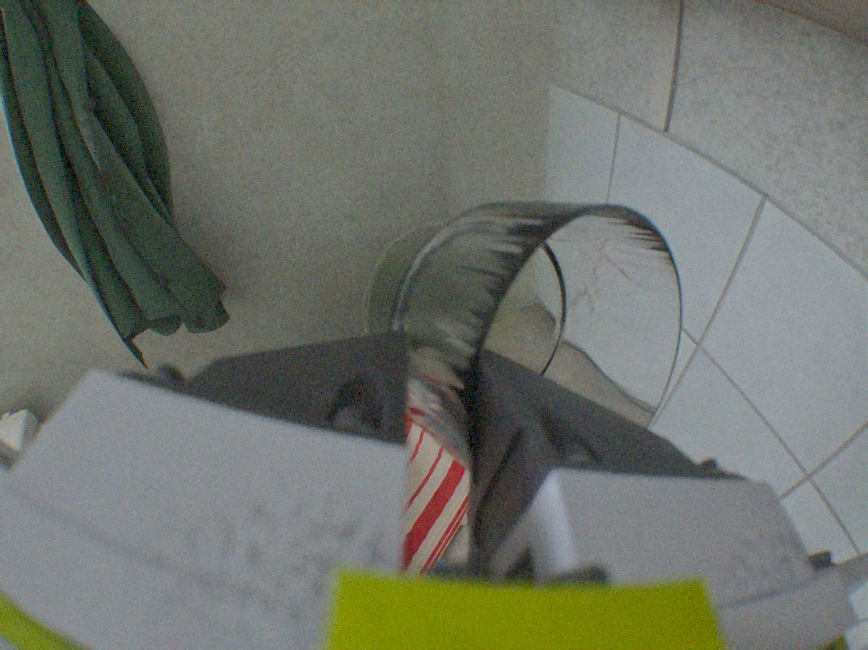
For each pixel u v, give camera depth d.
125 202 0.443
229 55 0.501
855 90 0.120
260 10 0.472
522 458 0.061
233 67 0.517
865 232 0.150
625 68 0.289
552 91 0.383
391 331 0.107
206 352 0.860
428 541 0.377
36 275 0.556
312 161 0.684
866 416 0.167
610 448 0.060
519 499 0.056
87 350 0.711
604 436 0.065
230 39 0.484
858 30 0.060
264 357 0.067
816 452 0.213
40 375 0.681
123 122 0.410
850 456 0.181
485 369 0.094
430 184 0.810
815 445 0.214
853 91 0.122
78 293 0.627
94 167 0.389
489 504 0.071
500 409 0.076
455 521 0.389
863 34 0.063
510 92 0.472
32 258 0.533
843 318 0.176
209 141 0.581
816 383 0.207
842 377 0.184
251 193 0.676
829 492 0.201
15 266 0.519
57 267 0.573
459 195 0.775
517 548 0.052
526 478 0.056
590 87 0.340
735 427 0.298
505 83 0.473
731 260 0.259
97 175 0.378
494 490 0.070
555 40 0.351
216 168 0.617
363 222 0.811
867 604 0.148
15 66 0.246
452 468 0.425
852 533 0.176
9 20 0.205
